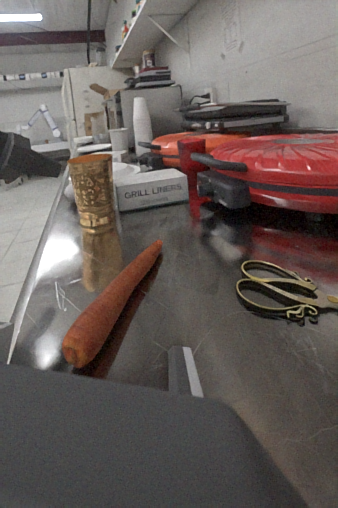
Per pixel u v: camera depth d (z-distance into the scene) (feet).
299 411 0.436
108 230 1.240
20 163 0.820
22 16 9.249
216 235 1.073
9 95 16.686
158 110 4.243
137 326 0.651
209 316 0.657
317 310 0.635
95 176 1.249
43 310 0.745
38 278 0.907
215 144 2.082
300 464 0.372
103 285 0.828
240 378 0.499
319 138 1.459
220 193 1.275
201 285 0.777
